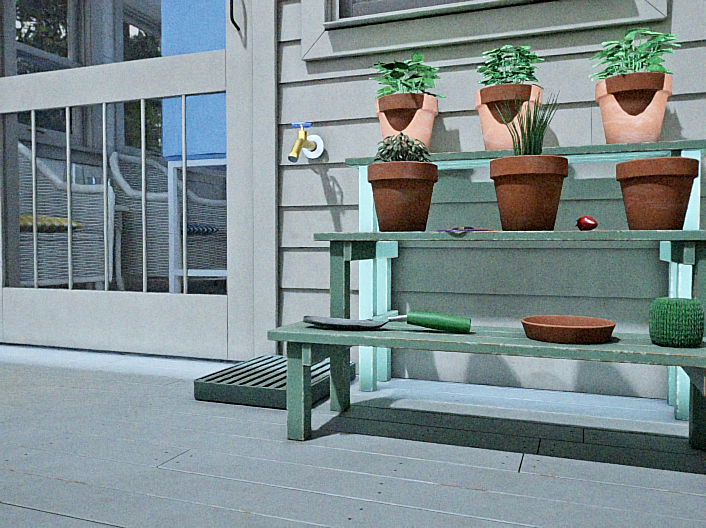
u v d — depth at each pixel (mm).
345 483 895
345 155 1626
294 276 1691
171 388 1478
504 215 1180
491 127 1338
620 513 797
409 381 1553
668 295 1365
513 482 900
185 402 1348
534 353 924
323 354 1115
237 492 864
